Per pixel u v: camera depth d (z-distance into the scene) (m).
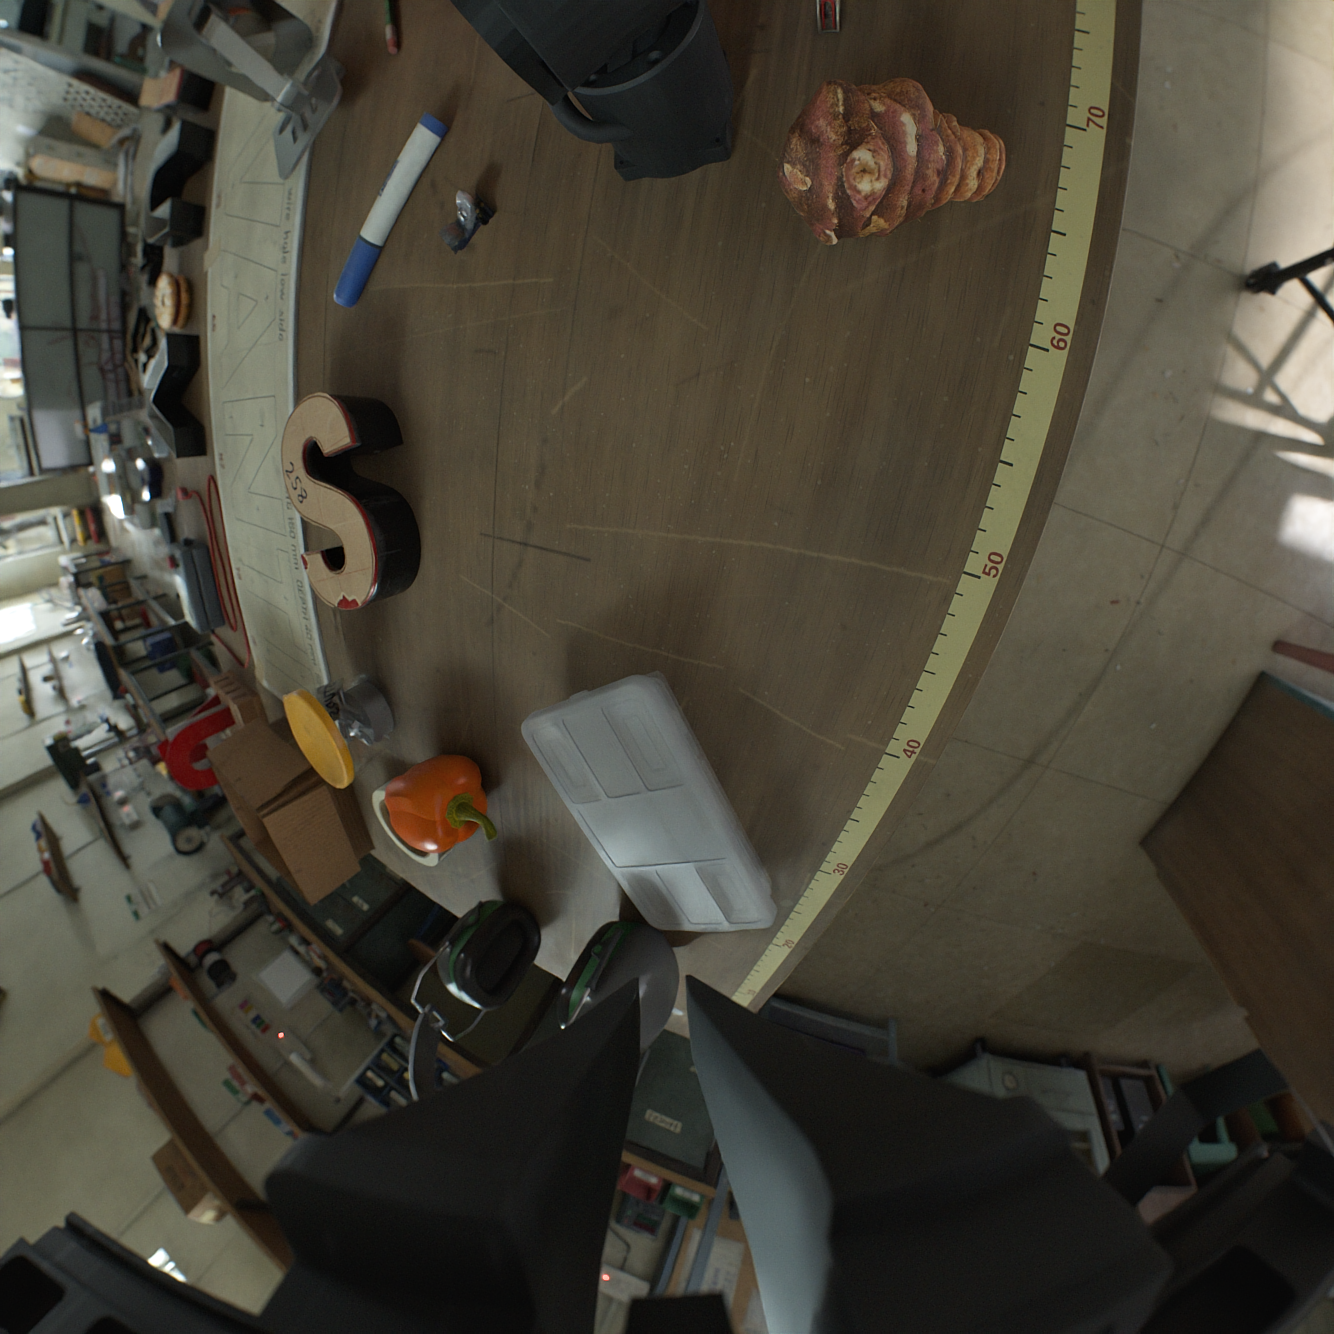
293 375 0.266
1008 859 0.978
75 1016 0.793
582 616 0.244
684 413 0.184
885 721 0.199
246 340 0.276
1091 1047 1.068
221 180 0.224
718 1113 0.056
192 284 0.296
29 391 1.551
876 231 0.116
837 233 0.119
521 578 0.251
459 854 0.415
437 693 0.323
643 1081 1.072
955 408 0.142
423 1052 0.259
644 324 0.175
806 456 0.172
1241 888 0.475
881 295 0.137
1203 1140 0.704
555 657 0.262
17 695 2.074
